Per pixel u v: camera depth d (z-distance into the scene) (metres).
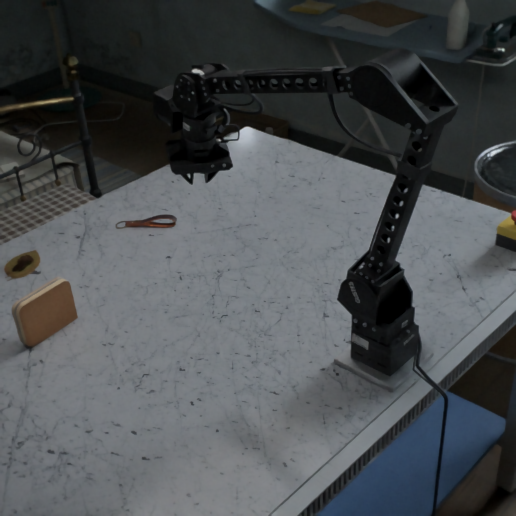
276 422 1.353
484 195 2.481
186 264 1.762
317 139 4.016
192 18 4.199
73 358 1.515
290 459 1.284
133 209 1.975
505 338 2.667
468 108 3.383
